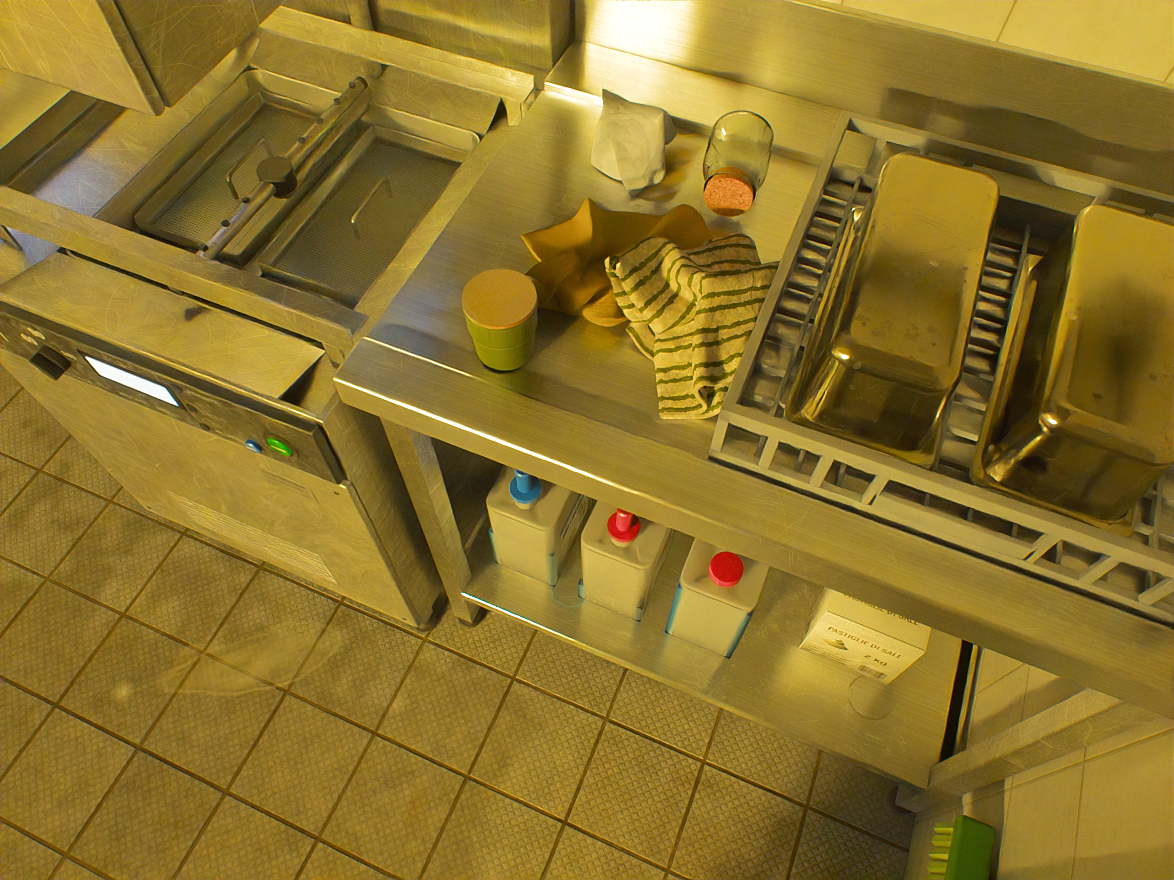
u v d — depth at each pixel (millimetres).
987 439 894
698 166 1147
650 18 1199
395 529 1289
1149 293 851
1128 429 766
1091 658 777
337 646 1686
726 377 912
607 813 1526
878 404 847
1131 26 977
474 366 967
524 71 1269
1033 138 1116
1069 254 897
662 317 949
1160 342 818
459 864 1482
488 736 1598
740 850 1495
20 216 1080
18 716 1612
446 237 1075
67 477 1887
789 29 1130
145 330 1090
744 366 845
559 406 939
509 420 912
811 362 927
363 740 1591
